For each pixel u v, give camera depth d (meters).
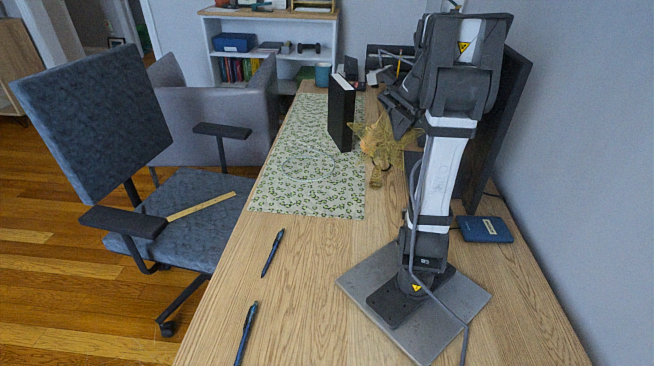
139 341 1.291
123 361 1.229
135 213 0.920
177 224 1.156
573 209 0.652
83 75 0.968
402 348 0.537
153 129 1.248
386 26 2.348
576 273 0.631
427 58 0.463
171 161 1.755
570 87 0.689
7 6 2.558
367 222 0.794
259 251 0.714
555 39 0.754
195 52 2.608
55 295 1.453
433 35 0.436
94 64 0.999
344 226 0.782
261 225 0.781
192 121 1.619
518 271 0.681
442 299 0.611
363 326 0.577
